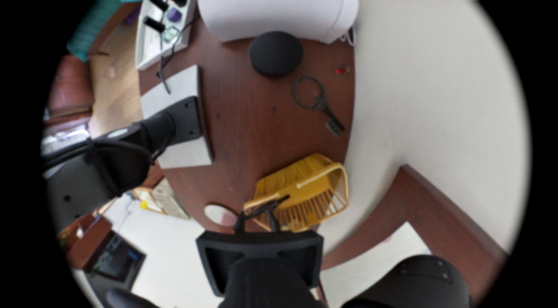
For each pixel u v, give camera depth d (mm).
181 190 220
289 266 52
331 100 181
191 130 141
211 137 178
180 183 209
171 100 112
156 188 464
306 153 223
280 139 202
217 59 115
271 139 200
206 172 208
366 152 186
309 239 69
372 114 156
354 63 149
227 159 203
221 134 180
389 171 128
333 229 302
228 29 71
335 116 187
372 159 170
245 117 175
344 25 65
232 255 60
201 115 148
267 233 87
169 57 71
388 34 53
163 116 103
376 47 87
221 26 60
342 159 246
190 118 131
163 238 393
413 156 82
